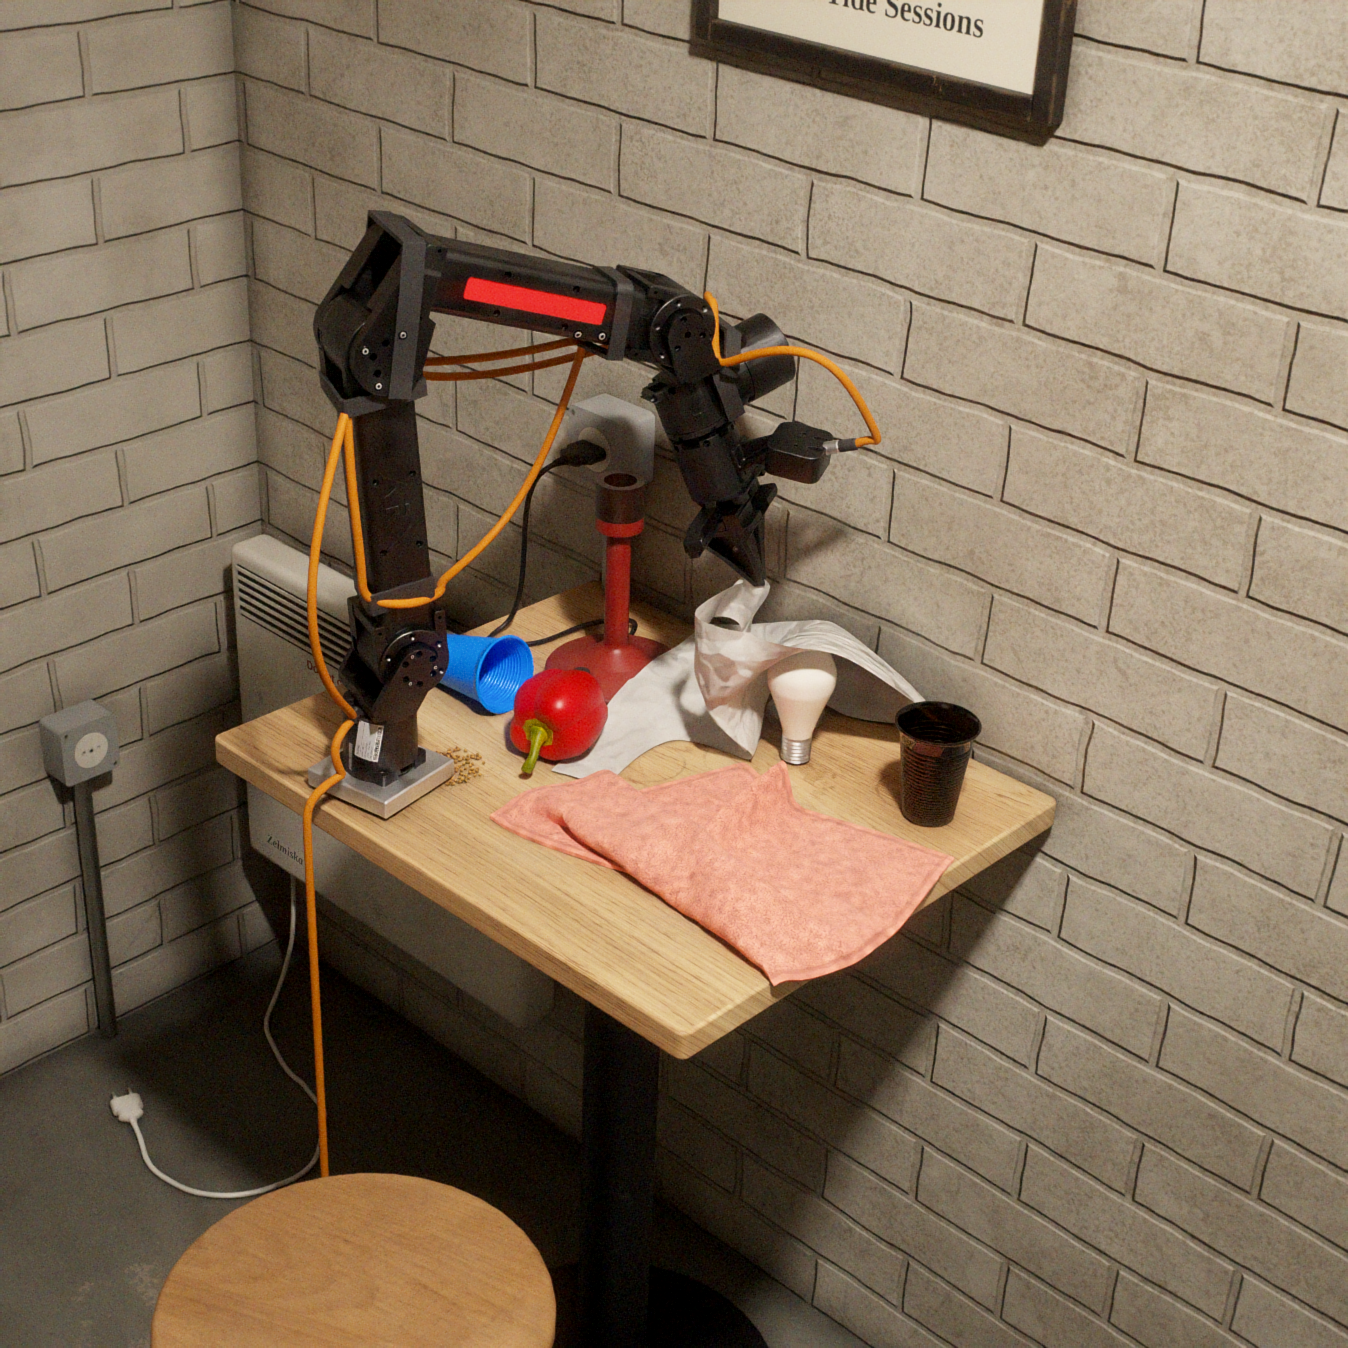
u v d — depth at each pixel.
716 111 1.825
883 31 1.666
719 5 1.773
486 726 1.872
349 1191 1.767
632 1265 2.058
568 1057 2.457
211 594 2.525
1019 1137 1.980
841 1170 2.178
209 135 2.290
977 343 1.712
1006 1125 1.986
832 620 1.928
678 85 1.846
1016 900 1.883
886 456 1.819
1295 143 1.466
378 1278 1.679
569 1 1.903
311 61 2.187
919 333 1.750
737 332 1.725
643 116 1.887
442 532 2.295
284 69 2.222
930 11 1.630
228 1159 2.454
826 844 1.723
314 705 1.892
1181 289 1.566
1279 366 1.531
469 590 2.295
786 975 1.565
